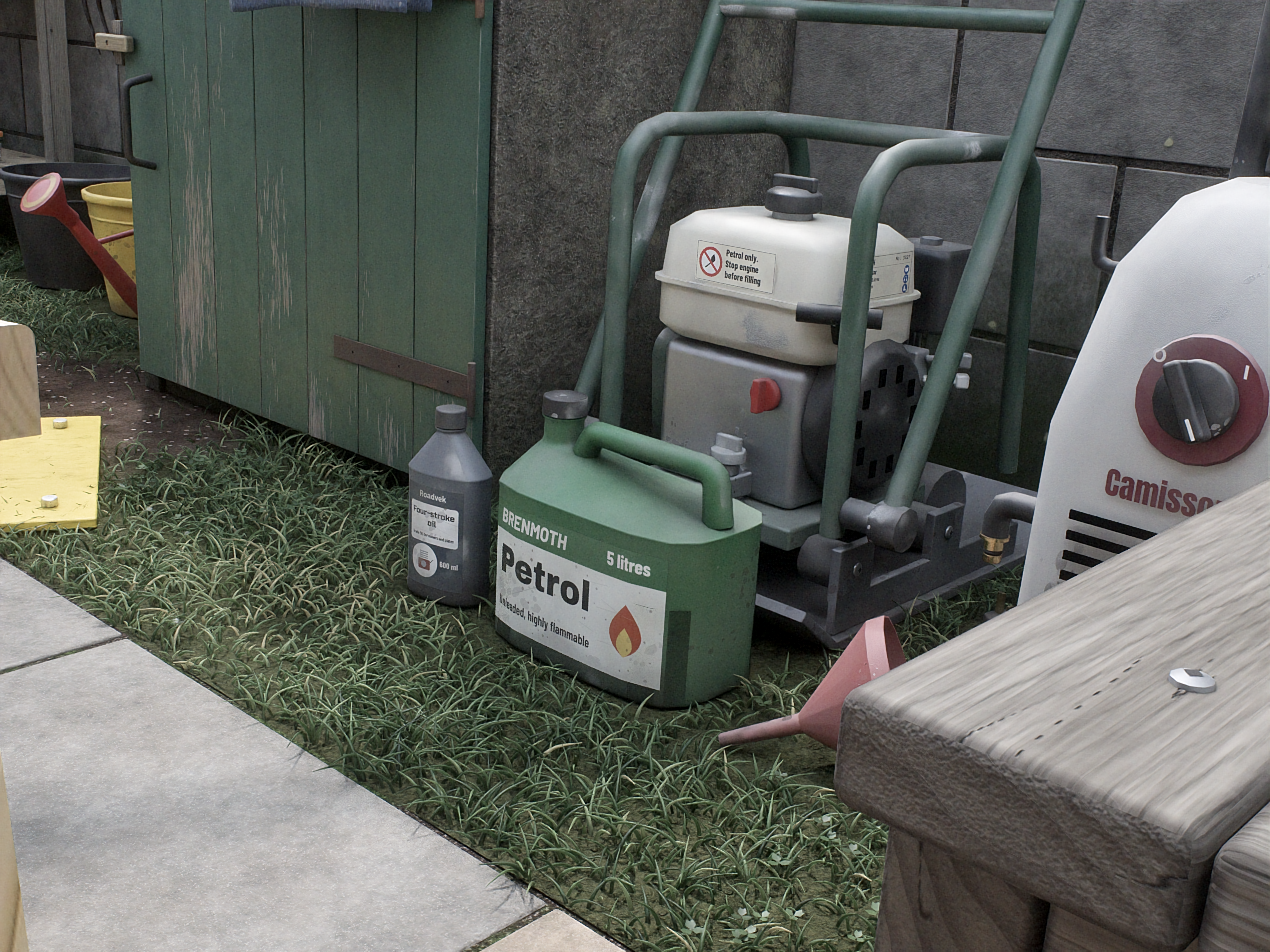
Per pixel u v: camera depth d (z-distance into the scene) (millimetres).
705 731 1228
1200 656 261
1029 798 218
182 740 1163
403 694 1264
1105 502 1051
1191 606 284
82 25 3135
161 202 2008
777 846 1039
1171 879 205
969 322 1339
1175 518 1017
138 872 987
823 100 1872
